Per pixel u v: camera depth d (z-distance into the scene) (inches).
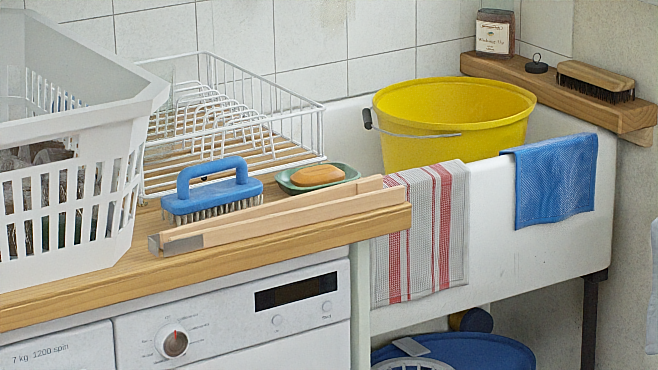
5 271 80.53
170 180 96.24
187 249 85.33
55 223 80.90
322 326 92.57
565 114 112.33
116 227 83.04
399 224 91.74
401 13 117.52
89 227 82.13
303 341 92.00
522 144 110.24
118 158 86.93
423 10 118.51
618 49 111.22
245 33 110.95
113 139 80.55
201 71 109.98
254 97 112.89
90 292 82.17
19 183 78.74
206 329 87.94
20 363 82.35
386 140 109.72
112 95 86.99
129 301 84.88
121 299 83.29
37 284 81.92
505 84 114.26
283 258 88.07
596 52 113.31
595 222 109.44
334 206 89.45
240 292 88.42
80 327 83.90
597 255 110.49
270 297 89.59
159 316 86.04
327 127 115.51
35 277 81.66
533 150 104.40
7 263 80.38
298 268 90.25
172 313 86.43
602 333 119.23
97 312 83.99
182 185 88.67
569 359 123.43
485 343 121.79
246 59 111.61
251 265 87.06
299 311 91.00
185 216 88.57
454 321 127.45
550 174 105.50
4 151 92.40
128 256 85.24
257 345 90.44
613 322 117.85
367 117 110.46
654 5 107.17
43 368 83.17
